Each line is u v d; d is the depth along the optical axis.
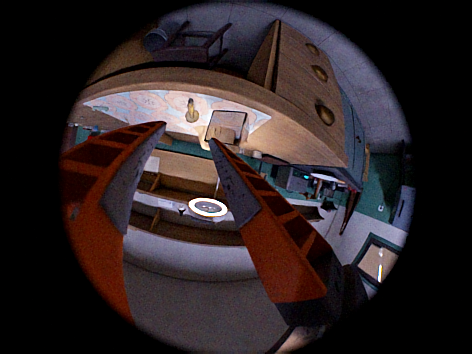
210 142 0.067
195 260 0.837
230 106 0.164
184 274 0.841
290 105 0.151
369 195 0.786
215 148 0.057
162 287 0.595
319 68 0.143
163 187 0.666
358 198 0.955
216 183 0.742
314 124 0.172
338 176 0.427
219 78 0.114
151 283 0.565
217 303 0.638
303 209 1.059
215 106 0.171
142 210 0.638
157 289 0.534
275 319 0.421
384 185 0.519
